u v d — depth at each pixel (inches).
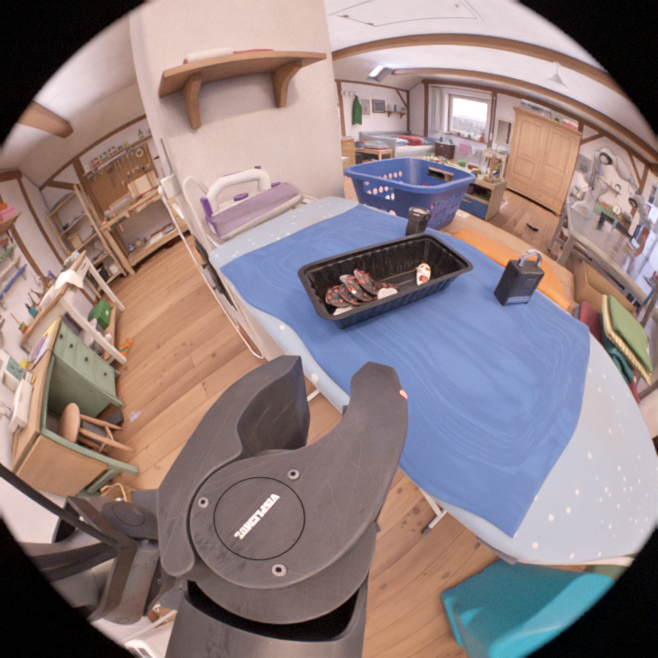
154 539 3.22
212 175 17.71
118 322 69.38
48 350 22.27
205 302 67.91
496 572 15.62
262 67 10.46
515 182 120.07
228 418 3.08
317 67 14.34
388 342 9.85
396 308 10.88
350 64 85.29
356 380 4.11
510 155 107.37
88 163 45.21
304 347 10.18
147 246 93.35
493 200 81.04
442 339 9.66
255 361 52.16
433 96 123.61
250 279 13.64
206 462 2.34
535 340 8.89
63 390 28.64
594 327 12.79
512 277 9.16
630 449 3.36
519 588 8.60
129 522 2.89
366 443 2.66
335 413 43.01
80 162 42.16
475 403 7.64
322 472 2.31
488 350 8.99
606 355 7.24
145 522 3.36
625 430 4.18
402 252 11.87
